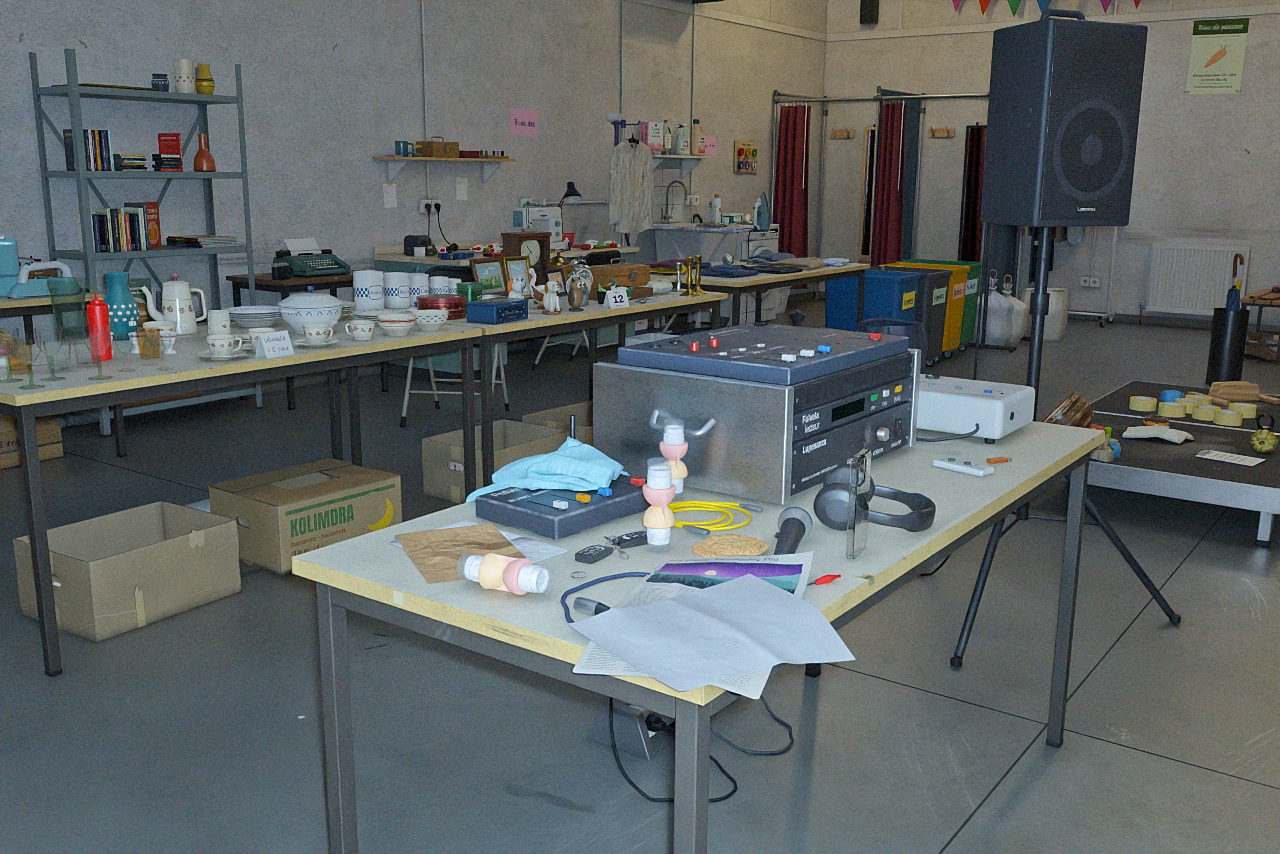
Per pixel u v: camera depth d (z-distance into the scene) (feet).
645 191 28.639
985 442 7.827
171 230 20.171
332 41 22.372
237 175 19.686
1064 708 8.665
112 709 9.157
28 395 9.183
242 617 11.061
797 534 5.484
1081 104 9.795
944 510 6.248
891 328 21.999
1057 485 16.094
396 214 24.257
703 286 19.772
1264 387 23.828
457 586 5.030
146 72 19.421
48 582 9.593
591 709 9.241
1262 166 31.415
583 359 26.498
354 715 9.098
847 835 7.515
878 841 7.451
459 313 14.092
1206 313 32.548
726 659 4.286
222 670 9.888
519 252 16.827
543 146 27.681
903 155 34.004
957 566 12.713
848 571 5.272
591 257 23.976
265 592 11.719
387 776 8.188
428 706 9.263
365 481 12.950
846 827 7.607
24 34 17.760
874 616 11.248
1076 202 9.988
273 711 9.151
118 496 15.084
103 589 10.421
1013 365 26.276
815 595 4.967
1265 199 31.507
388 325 12.462
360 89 23.068
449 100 25.038
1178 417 17.134
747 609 4.721
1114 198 10.156
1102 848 7.399
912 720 9.110
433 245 23.696
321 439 18.384
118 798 7.866
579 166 28.860
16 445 16.488
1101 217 10.138
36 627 10.770
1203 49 31.761
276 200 21.826
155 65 19.533
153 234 19.322
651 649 4.351
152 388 10.120
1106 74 9.841
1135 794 8.051
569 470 6.065
